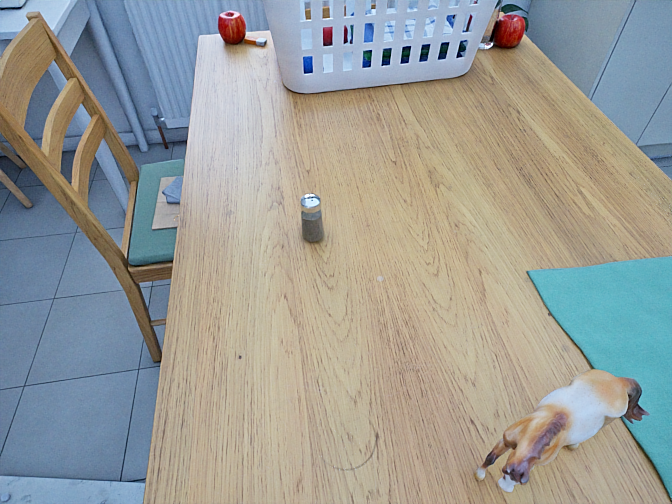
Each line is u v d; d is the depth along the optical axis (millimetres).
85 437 1302
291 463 530
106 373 1431
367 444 543
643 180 857
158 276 1175
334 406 574
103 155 1684
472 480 516
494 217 798
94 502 1180
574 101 1045
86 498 1187
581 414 442
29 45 983
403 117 1014
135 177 1364
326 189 854
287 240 767
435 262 730
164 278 1184
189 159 920
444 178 871
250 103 1061
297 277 713
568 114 1010
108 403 1367
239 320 661
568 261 728
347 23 962
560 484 513
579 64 1764
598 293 683
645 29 1575
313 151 934
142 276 1165
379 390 587
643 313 660
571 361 612
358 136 968
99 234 1035
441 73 1107
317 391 587
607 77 1689
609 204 815
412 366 609
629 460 529
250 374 604
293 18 933
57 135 1005
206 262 736
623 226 779
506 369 605
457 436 548
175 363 617
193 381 599
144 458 1261
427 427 555
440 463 528
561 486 511
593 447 539
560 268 715
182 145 2240
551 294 682
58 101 1055
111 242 1075
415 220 795
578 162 897
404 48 1106
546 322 653
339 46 1000
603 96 1748
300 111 1036
